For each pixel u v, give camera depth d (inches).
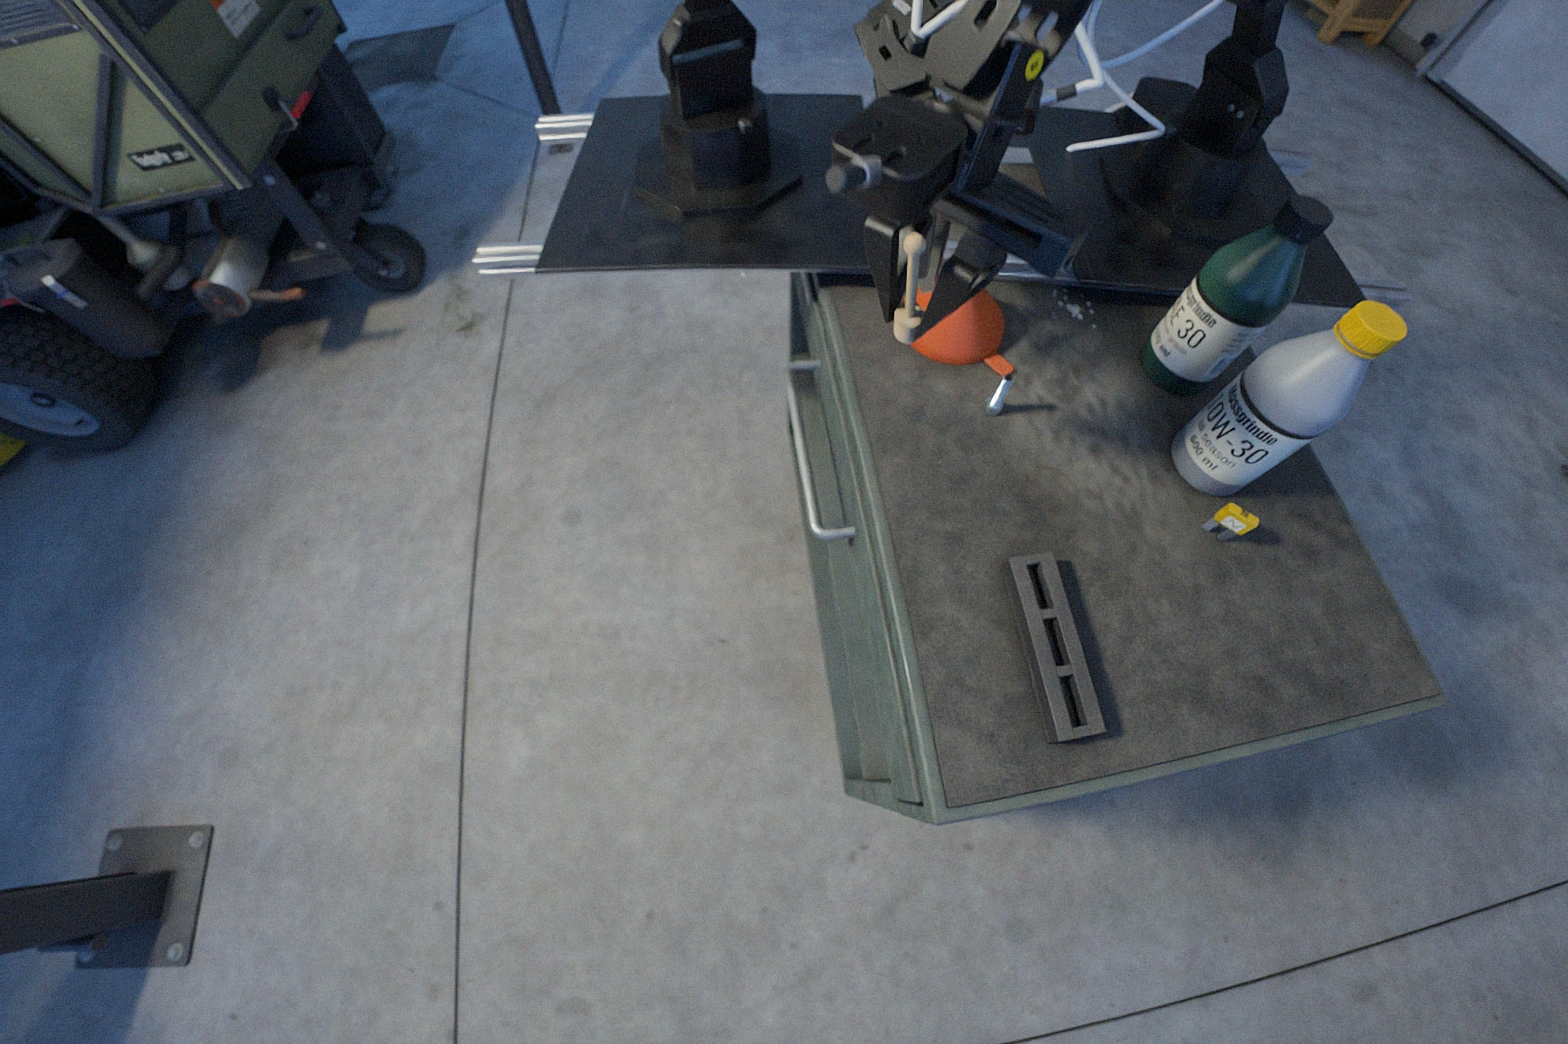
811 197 25.26
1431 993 35.39
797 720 46.56
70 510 56.24
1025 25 10.23
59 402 53.34
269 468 58.09
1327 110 89.75
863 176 8.36
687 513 54.84
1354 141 85.30
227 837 41.94
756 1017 37.08
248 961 38.00
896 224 12.74
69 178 37.53
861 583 22.87
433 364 63.80
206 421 61.29
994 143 10.57
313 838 42.12
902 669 18.00
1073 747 16.37
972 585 18.71
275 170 45.90
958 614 18.30
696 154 23.53
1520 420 58.80
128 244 47.82
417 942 39.02
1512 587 49.50
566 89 91.04
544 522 54.65
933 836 42.34
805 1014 37.12
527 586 51.85
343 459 58.35
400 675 48.21
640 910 40.32
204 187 40.48
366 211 77.77
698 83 21.95
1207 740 16.26
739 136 23.11
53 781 43.51
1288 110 89.16
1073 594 18.48
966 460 20.76
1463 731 43.69
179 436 60.44
